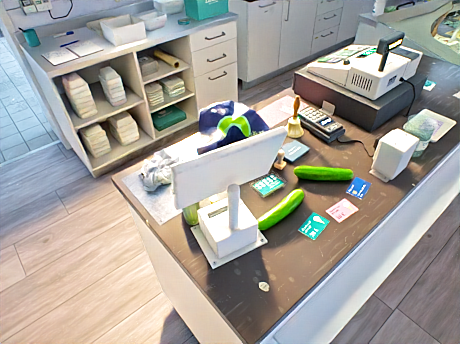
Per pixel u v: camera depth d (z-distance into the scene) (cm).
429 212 118.3
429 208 119.7
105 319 162.7
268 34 302.0
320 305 93.8
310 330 88.7
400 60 122.1
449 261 182.8
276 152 70.9
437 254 186.4
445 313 161.3
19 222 210.0
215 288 77.6
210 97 265.1
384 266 102.5
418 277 176.1
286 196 99.1
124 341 154.8
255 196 99.4
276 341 88.0
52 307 167.7
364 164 109.2
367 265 103.0
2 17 191.0
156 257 121.0
